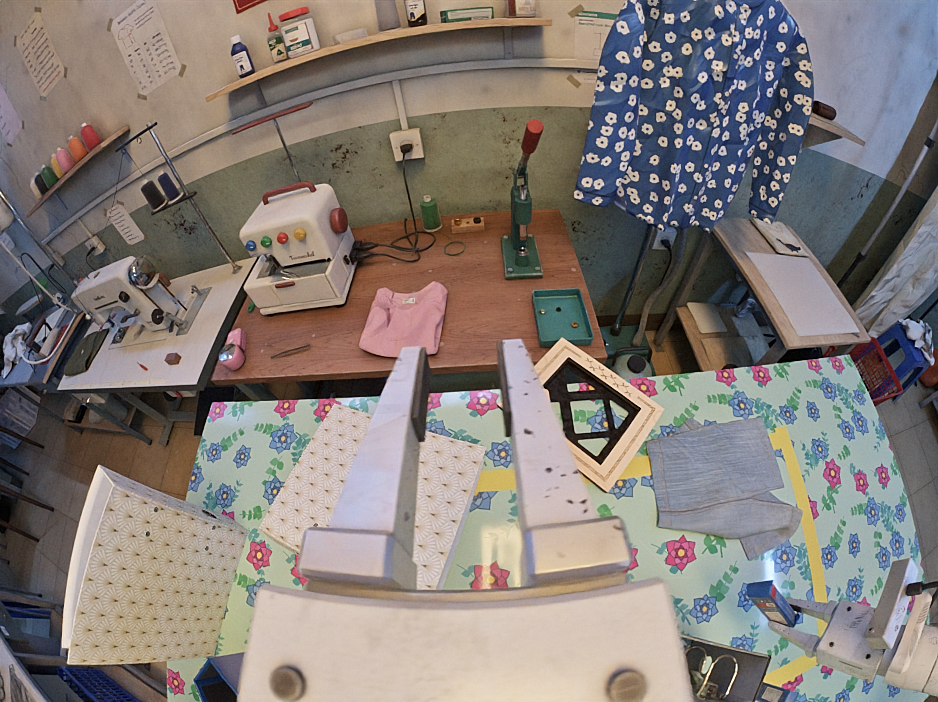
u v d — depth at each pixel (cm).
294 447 63.7
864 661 11.5
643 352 132.5
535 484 7.6
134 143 69.0
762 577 40.0
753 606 37.6
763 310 80.3
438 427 64.0
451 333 79.6
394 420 9.5
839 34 35.5
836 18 31.8
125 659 21.6
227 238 111.7
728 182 61.1
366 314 85.7
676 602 41.5
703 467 52.4
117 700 47.7
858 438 48.7
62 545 109.5
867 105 49.3
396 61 68.4
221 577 45.2
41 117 42.3
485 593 5.9
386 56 66.9
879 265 108.3
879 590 29.0
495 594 5.9
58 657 38.4
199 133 74.5
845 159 70.4
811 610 22.8
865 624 14.6
